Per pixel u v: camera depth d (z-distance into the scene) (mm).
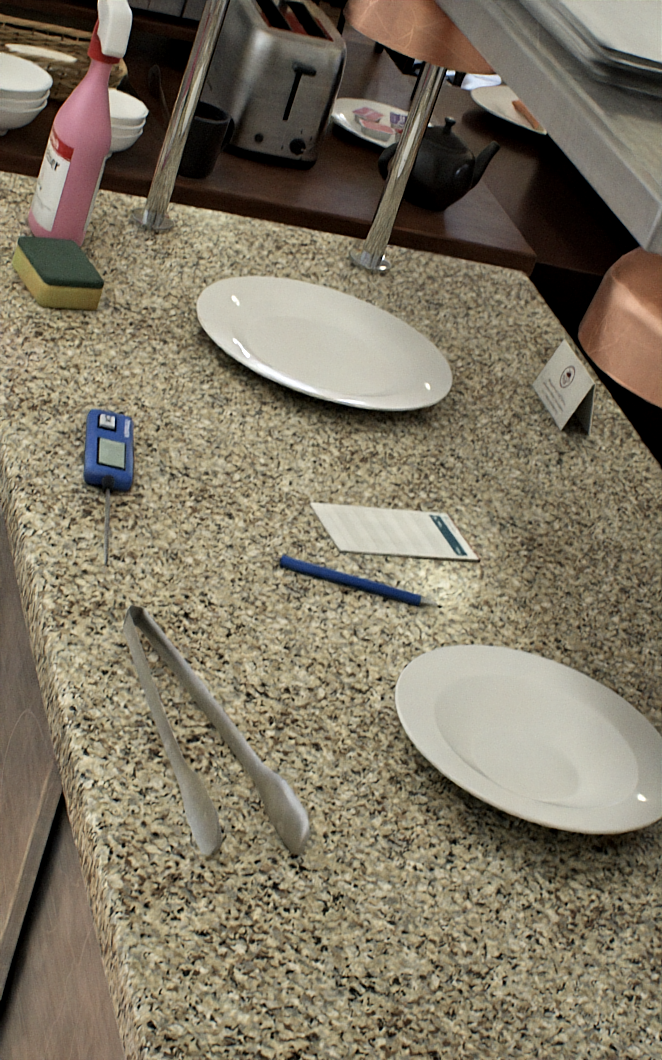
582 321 1508
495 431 2197
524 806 1561
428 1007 1392
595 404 2337
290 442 2034
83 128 2198
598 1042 1411
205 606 1738
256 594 1778
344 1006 1368
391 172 2424
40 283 2118
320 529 1907
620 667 1858
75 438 1912
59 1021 1662
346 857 1507
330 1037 1338
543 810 1565
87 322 2124
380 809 1570
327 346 2233
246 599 1766
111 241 2316
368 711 1678
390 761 1628
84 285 2128
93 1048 1568
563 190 3657
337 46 3148
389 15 1979
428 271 2525
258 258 2400
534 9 1480
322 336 2251
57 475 1846
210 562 1800
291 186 3141
